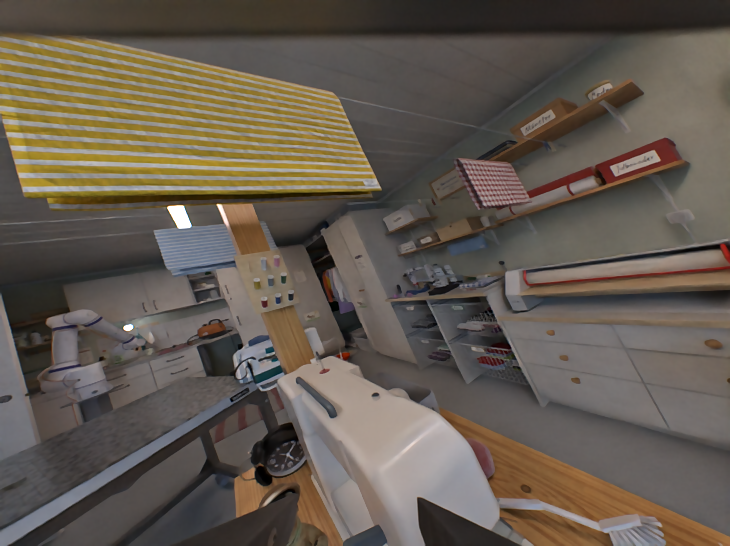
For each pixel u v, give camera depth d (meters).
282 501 0.080
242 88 0.426
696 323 0.795
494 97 1.379
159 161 0.325
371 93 1.109
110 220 1.671
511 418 1.306
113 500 1.462
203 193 0.340
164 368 2.369
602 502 0.332
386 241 2.468
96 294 2.481
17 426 1.318
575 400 1.195
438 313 1.823
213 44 0.742
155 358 2.345
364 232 2.369
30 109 0.278
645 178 1.151
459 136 1.739
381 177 2.133
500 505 0.351
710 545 0.266
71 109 0.297
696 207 1.071
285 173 0.414
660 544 0.258
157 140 0.332
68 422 1.983
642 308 0.982
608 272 1.082
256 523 0.065
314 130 0.475
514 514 0.344
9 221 1.385
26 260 1.979
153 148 0.326
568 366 1.174
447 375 1.946
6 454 1.275
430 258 2.426
